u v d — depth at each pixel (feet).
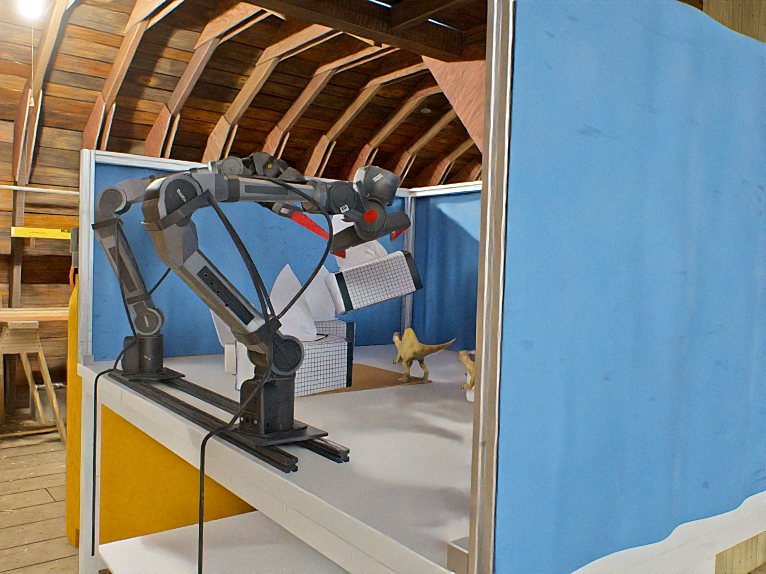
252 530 6.582
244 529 6.601
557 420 2.017
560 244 2.000
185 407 3.988
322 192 3.460
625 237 2.206
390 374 5.793
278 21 12.859
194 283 3.112
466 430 3.904
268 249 7.128
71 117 13.851
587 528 2.146
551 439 2.006
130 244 6.253
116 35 12.148
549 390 1.996
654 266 2.311
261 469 3.092
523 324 1.940
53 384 14.460
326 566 5.844
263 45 13.351
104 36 12.095
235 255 6.896
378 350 7.518
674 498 2.450
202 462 3.223
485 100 1.957
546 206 1.968
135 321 4.903
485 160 1.956
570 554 2.082
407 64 14.038
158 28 12.247
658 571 2.557
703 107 2.460
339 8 7.763
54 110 13.531
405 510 2.588
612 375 2.197
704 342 2.562
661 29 2.287
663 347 2.340
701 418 2.571
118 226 4.834
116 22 11.872
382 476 2.999
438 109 17.098
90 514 5.947
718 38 2.518
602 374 2.155
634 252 2.250
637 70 2.203
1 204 13.720
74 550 7.735
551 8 1.947
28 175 13.388
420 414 4.294
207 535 6.429
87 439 5.904
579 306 2.054
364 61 13.362
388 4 8.160
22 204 13.564
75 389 7.776
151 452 7.318
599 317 2.124
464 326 7.561
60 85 12.939
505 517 1.931
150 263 6.382
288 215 5.005
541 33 1.929
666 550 2.523
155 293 6.422
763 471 2.943
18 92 12.823
